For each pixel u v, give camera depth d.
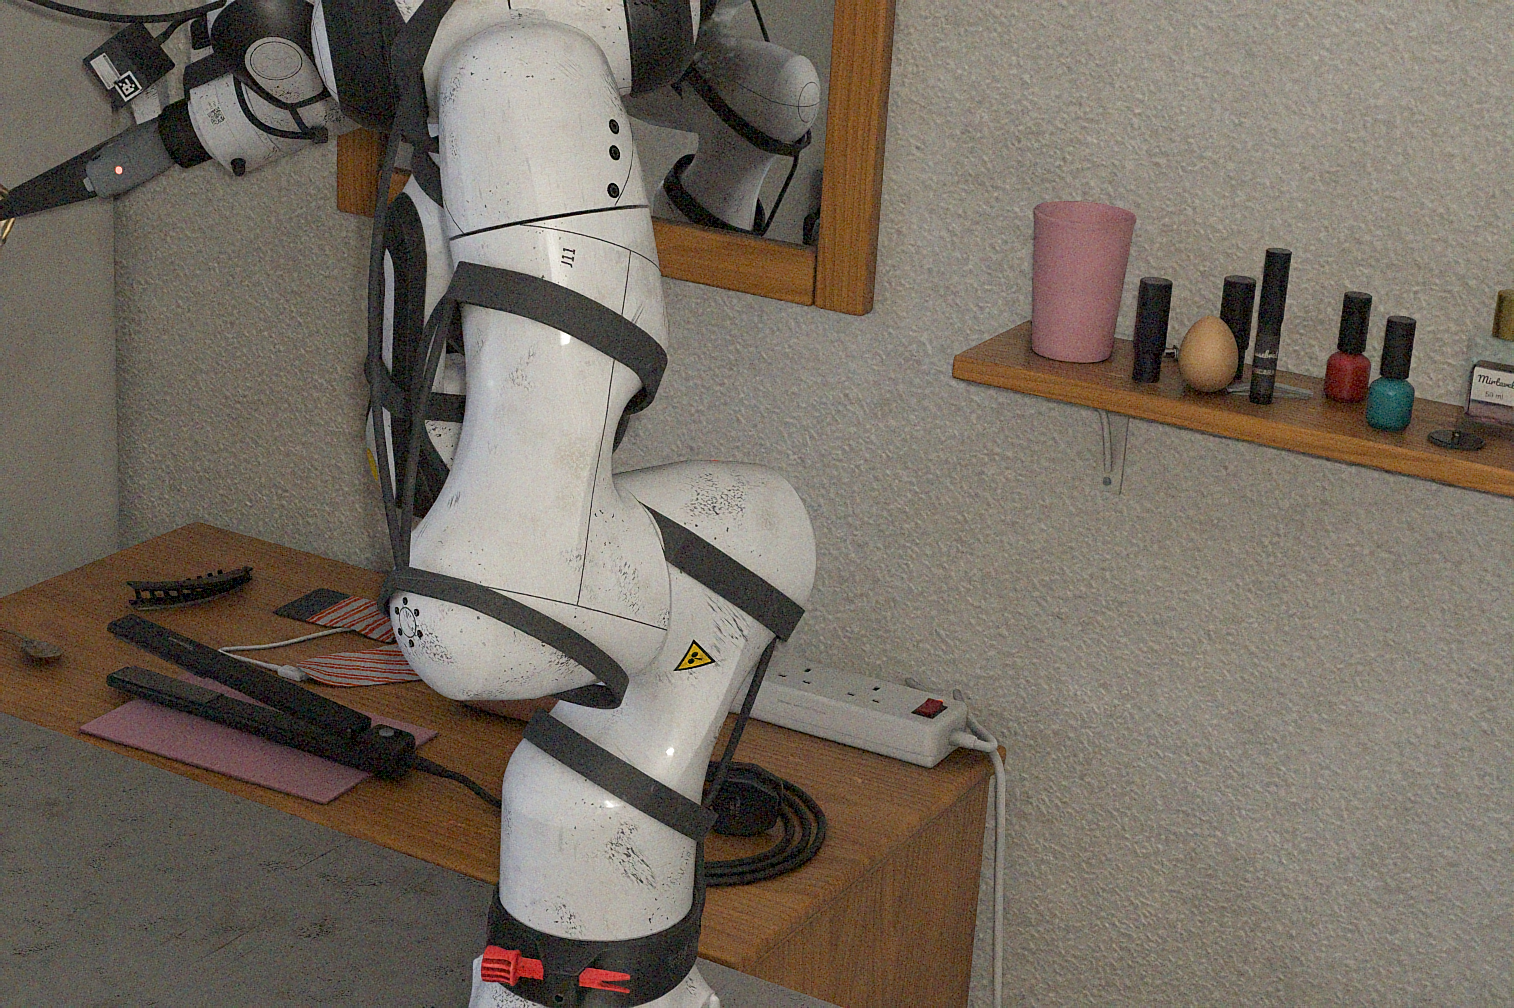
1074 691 2.106
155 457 2.542
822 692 2.108
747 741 2.096
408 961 1.713
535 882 1.464
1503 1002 1.990
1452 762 1.961
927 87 2.034
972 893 2.151
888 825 1.968
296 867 1.826
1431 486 1.915
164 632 2.086
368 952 1.720
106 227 2.456
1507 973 1.982
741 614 1.447
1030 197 2.015
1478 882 1.975
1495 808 1.953
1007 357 1.933
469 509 1.376
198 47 2.036
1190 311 1.974
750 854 1.910
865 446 2.144
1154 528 2.034
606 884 1.453
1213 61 1.915
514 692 1.387
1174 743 2.073
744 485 1.463
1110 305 1.920
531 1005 1.467
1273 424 1.821
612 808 1.441
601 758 1.445
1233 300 1.891
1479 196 1.843
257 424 2.466
